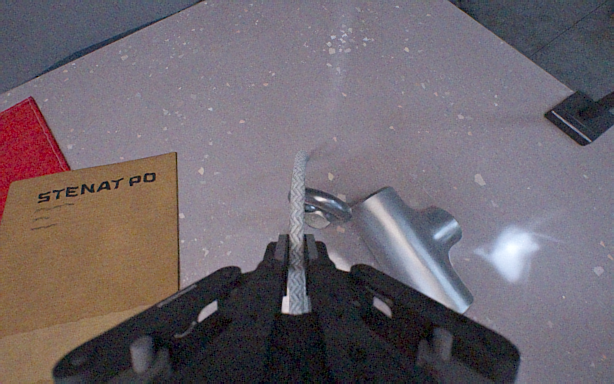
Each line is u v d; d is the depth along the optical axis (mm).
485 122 305
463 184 278
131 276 249
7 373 223
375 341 66
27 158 306
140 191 285
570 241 252
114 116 329
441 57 344
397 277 207
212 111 326
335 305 72
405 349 81
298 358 60
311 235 145
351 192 279
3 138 317
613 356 217
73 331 233
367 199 219
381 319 98
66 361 58
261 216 273
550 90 318
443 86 327
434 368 64
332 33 368
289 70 346
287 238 140
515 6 1589
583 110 286
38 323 236
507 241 255
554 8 1570
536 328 227
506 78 327
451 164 287
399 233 206
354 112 317
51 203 279
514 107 311
